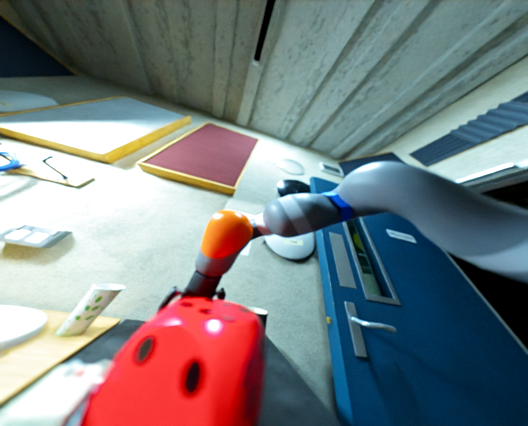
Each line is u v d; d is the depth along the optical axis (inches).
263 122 69.21
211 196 34.16
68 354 10.20
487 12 34.53
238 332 6.54
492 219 7.45
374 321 19.89
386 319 20.56
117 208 25.89
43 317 12.76
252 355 6.36
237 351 5.87
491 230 7.45
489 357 21.12
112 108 42.10
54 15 45.82
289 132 71.71
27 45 47.01
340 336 17.52
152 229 25.17
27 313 12.93
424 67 44.31
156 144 41.51
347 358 16.28
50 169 26.62
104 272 19.54
